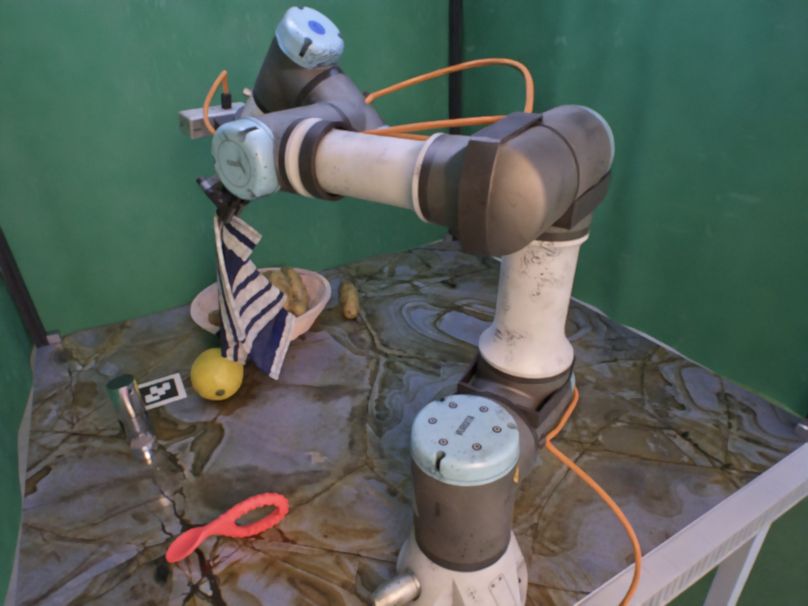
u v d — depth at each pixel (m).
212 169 1.003
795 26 0.612
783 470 0.648
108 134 0.897
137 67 0.883
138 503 0.632
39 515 0.621
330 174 0.398
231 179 0.429
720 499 0.609
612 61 0.835
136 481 0.663
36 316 0.931
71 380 0.861
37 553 0.576
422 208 0.360
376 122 0.505
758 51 0.652
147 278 1.023
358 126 0.491
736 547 0.602
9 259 0.877
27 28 0.790
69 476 0.674
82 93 0.855
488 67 1.089
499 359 0.484
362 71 1.079
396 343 0.927
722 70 0.698
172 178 0.980
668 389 0.789
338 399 0.794
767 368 0.757
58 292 0.959
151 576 0.547
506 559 0.469
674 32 0.734
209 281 1.094
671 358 0.859
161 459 0.696
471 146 0.319
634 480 0.638
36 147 0.856
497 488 0.411
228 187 0.435
